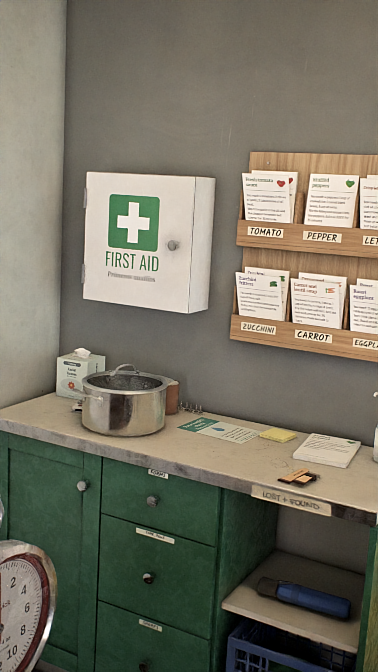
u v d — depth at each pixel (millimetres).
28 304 2538
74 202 2594
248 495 2104
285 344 2222
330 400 2246
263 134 2234
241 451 2071
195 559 2012
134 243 2333
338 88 2110
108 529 2141
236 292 2285
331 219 2141
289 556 2313
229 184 2308
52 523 2249
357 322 2107
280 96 2193
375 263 2117
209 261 2363
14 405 2375
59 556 2253
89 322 2634
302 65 2150
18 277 2477
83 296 2456
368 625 1830
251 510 2139
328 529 2260
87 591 2209
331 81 2117
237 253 2326
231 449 2082
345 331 2129
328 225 2145
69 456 2173
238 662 2131
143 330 2530
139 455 2021
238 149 2278
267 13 2178
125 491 2093
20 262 2475
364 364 2182
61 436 2142
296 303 2174
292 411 2310
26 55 2370
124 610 2153
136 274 2346
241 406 2392
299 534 2308
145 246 2316
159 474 2030
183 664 2078
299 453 2043
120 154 2480
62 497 2216
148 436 2152
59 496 2221
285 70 2175
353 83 2088
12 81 2333
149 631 2120
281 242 2184
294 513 2306
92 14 2458
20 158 2409
